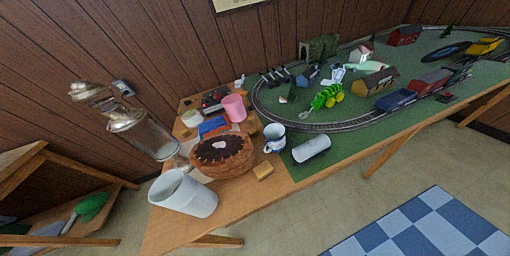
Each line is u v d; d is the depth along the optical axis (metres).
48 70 0.701
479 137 1.144
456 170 1.001
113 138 1.044
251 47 0.992
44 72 0.700
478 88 0.552
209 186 0.456
